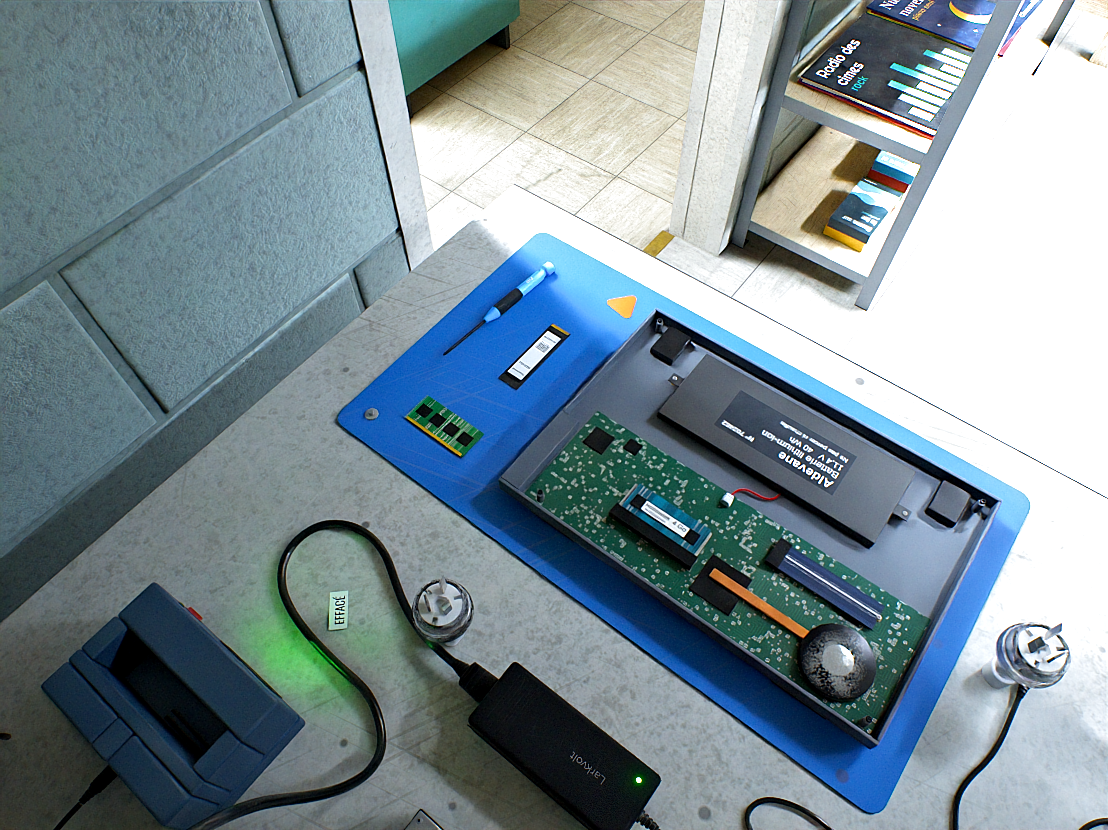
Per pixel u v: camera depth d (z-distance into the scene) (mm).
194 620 517
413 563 611
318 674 564
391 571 600
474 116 2367
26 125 516
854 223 1868
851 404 686
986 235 2059
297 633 581
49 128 529
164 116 594
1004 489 637
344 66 709
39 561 721
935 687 551
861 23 1772
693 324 739
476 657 570
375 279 912
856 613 566
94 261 609
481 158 2257
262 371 836
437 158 2260
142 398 726
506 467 655
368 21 701
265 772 528
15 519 676
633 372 696
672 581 585
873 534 596
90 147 559
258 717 481
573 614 587
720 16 1551
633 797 489
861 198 1917
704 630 564
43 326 604
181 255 673
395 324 746
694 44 2566
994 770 522
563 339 730
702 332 733
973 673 558
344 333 741
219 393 800
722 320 743
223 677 495
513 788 521
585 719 516
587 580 599
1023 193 2148
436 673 564
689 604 575
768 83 1651
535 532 622
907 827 504
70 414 666
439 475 652
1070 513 626
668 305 752
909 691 550
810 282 1973
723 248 2021
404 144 826
